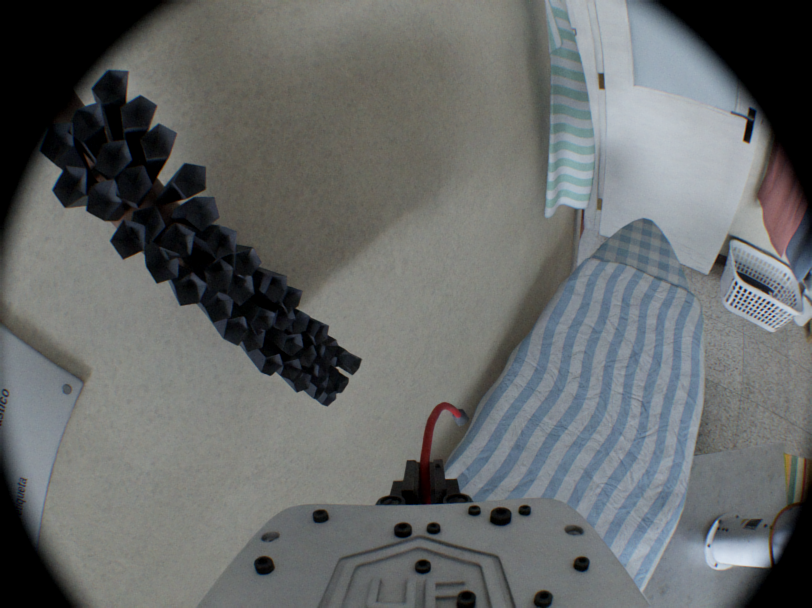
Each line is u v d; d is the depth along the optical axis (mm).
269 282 96
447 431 518
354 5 112
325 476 284
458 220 310
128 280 101
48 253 61
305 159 154
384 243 237
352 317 240
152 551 138
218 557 194
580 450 384
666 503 286
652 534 271
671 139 812
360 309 244
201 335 145
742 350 923
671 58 495
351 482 328
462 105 240
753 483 305
